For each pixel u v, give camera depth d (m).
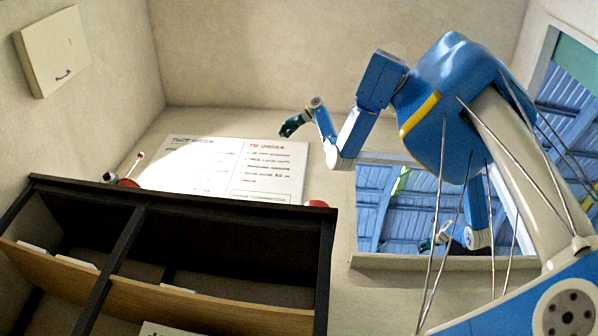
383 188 6.248
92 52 1.592
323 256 0.975
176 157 2.087
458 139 0.783
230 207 1.120
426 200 6.379
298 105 2.556
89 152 1.692
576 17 1.238
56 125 1.384
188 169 1.992
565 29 1.346
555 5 1.414
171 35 2.245
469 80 0.678
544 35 1.568
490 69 0.650
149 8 2.102
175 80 2.510
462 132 0.766
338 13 2.033
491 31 1.922
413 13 1.954
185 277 1.408
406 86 0.884
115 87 1.888
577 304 0.223
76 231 1.439
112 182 1.482
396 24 2.026
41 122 1.269
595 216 6.040
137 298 0.945
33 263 0.982
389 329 1.220
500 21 1.859
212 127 2.394
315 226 1.079
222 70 2.416
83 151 1.634
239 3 2.051
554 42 1.568
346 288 1.385
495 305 0.385
